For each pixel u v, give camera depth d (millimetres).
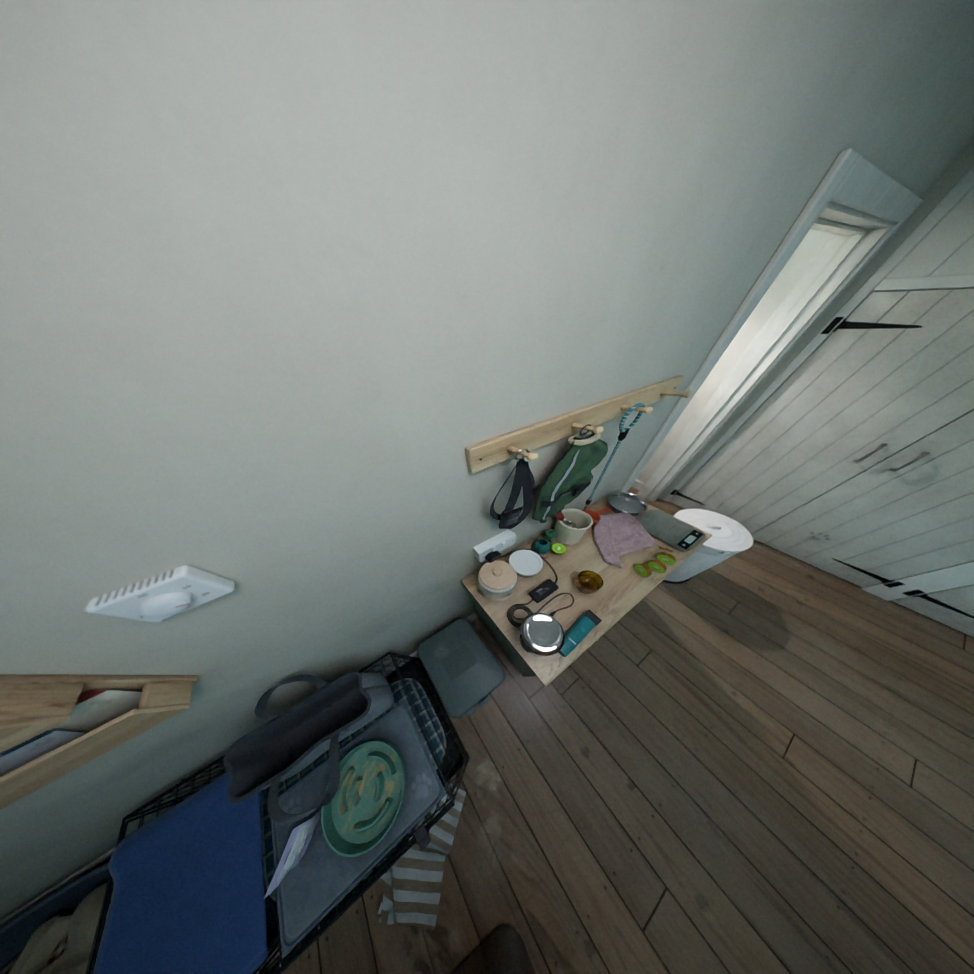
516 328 350
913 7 348
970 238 820
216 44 136
